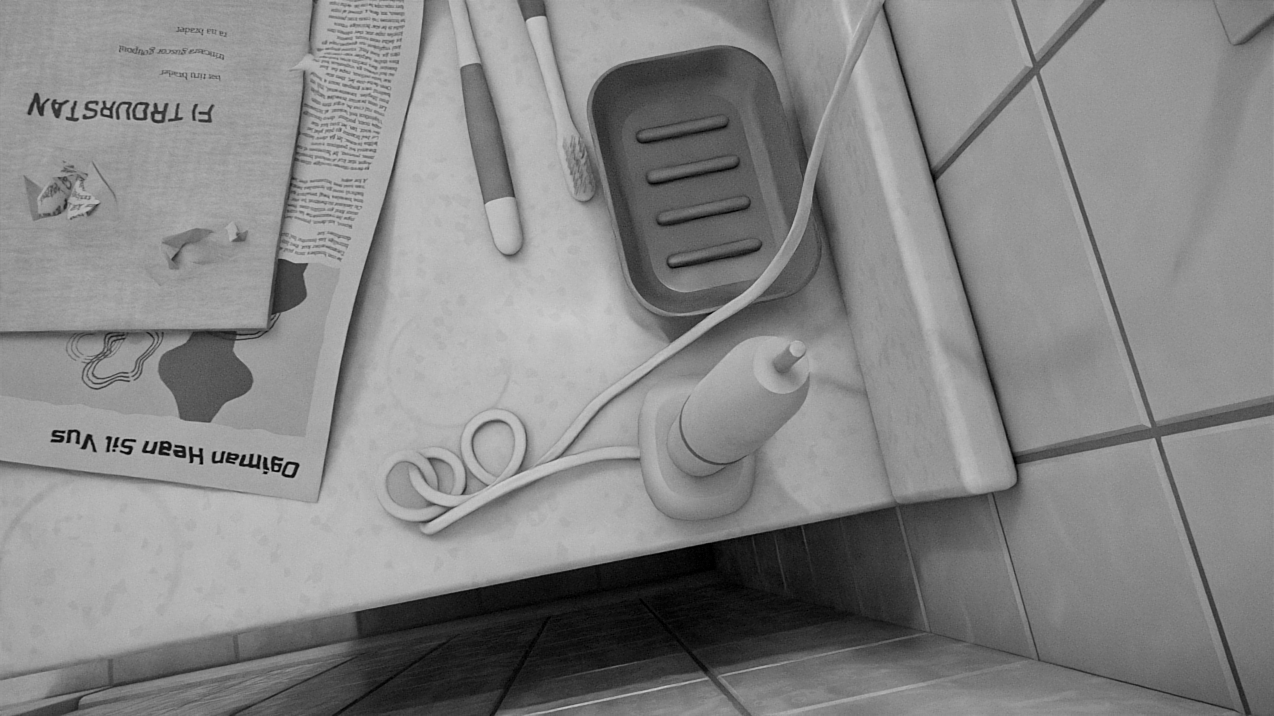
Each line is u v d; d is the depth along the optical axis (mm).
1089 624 289
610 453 389
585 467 394
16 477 386
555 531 387
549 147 432
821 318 415
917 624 448
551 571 386
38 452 381
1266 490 204
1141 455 248
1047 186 271
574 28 449
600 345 408
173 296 386
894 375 365
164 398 385
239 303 386
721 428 255
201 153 412
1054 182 267
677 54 420
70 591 375
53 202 394
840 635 478
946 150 332
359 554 382
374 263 415
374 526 385
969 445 317
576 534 387
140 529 382
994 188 302
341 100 432
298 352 389
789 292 392
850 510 395
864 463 399
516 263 417
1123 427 253
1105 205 245
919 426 348
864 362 398
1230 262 204
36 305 386
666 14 452
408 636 1056
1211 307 212
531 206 424
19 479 386
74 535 381
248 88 426
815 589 647
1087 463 274
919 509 419
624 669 507
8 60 422
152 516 384
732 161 423
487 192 416
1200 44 202
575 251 419
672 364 407
